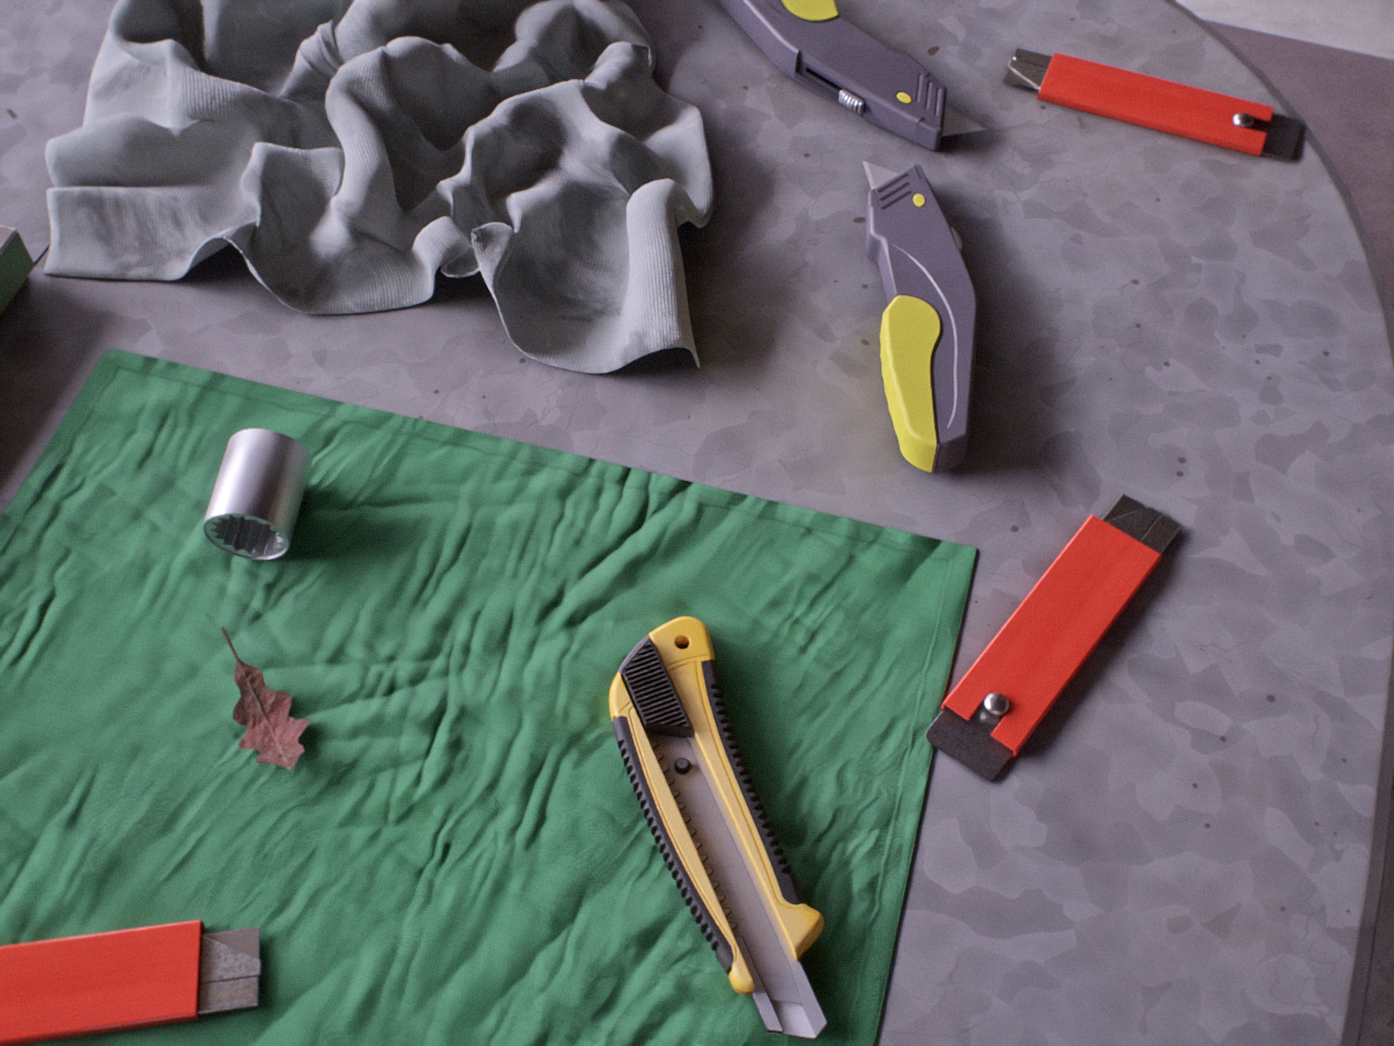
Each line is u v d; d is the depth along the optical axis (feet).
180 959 1.776
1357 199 3.870
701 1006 1.771
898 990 1.787
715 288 2.388
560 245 2.405
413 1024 1.756
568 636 2.038
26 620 2.042
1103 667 2.026
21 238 2.318
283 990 1.776
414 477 2.178
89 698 1.979
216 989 1.765
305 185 2.406
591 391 2.272
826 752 1.949
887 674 2.012
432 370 2.290
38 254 2.407
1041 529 2.145
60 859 1.860
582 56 2.665
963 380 2.197
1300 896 1.857
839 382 2.287
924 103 2.550
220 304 2.356
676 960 1.800
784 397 2.270
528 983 1.783
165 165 2.449
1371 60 4.159
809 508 2.160
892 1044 1.753
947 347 2.237
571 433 2.228
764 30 2.645
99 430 2.216
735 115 2.605
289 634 2.035
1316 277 2.414
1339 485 2.194
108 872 1.852
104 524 2.127
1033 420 2.252
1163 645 2.045
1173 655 2.037
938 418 2.159
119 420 2.227
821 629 2.049
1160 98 2.614
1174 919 1.838
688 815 1.880
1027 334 2.343
